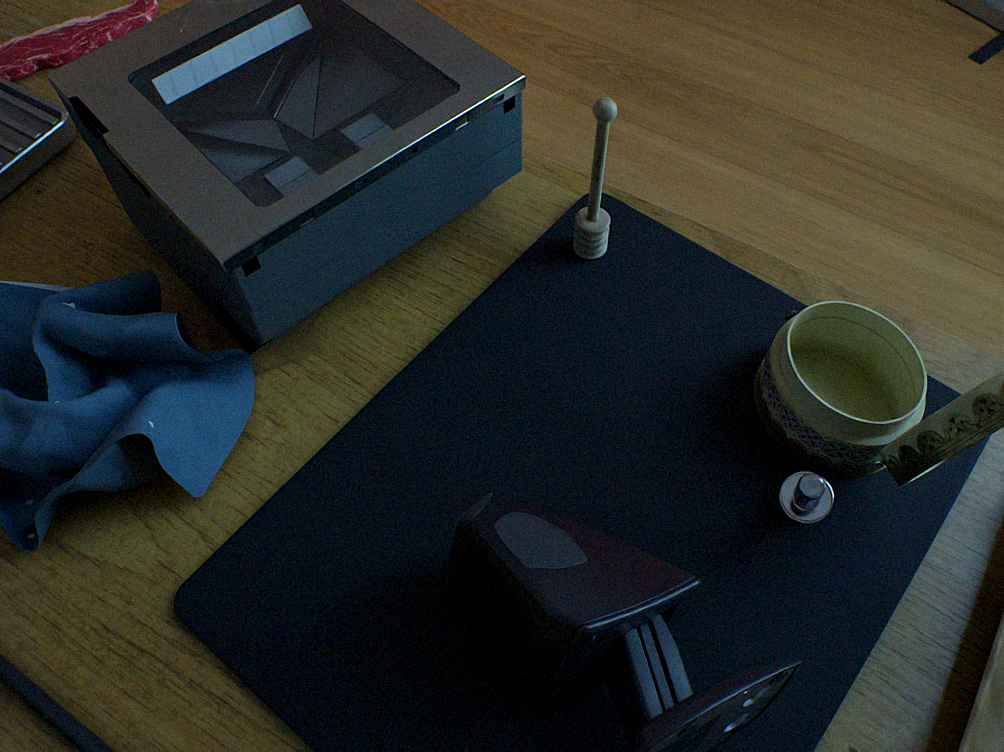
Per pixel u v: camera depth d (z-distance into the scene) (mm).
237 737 360
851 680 367
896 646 378
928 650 377
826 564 396
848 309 425
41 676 374
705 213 1733
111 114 420
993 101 1923
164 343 398
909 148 1836
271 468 431
